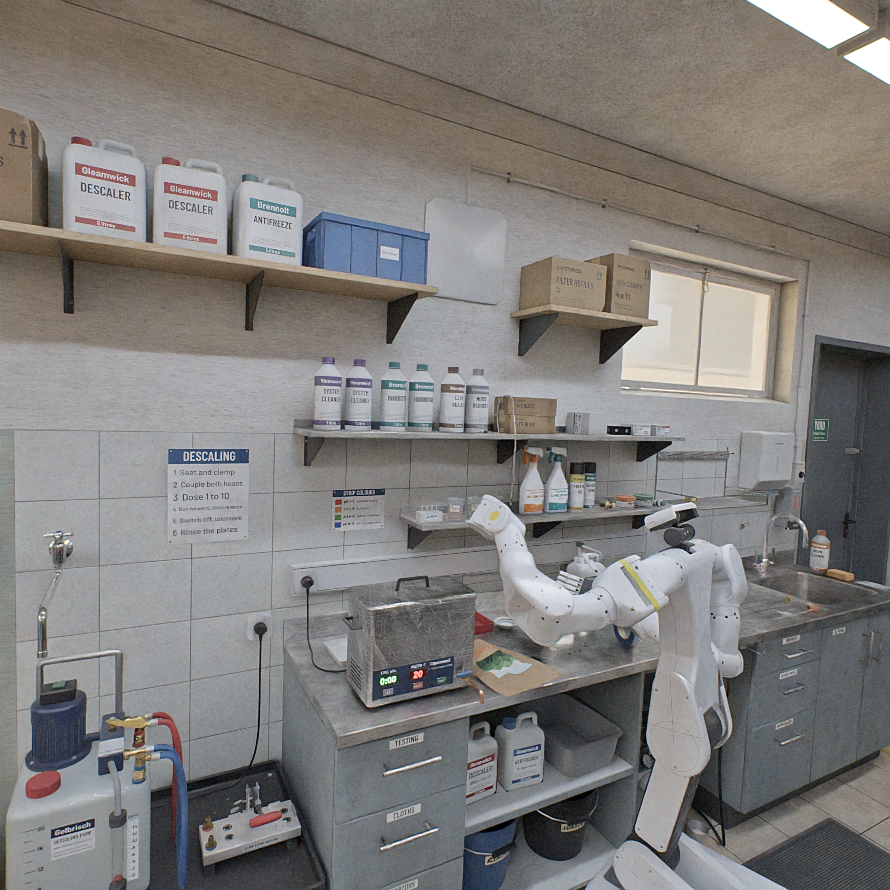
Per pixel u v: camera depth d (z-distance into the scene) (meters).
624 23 1.686
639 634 1.873
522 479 2.416
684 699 1.474
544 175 2.355
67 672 1.688
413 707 1.591
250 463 1.887
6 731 1.633
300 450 1.962
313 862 1.545
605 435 2.338
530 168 2.321
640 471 2.743
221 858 1.518
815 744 2.550
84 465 1.667
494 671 1.798
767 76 1.917
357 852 1.515
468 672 1.662
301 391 1.954
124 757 1.447
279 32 1.772
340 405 1.866
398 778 1.556
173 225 1.559
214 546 1.854
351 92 1.955
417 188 2.096
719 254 2.895
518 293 2.340
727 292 3.121
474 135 2.189
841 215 3.173
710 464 2.980
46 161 1.524
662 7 1.613
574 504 2.387
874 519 3.956
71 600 1.678
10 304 1.562
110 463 1.698
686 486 2.906
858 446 4.032
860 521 4.032
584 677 1.825
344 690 1.669
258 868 1.551
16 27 1.522
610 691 2.138
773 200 2.964
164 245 1.497
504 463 2.366
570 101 2.121
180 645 1.829
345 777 1.481
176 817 1.554
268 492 1.923
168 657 1.815
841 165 2.557
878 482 3.935
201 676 1.867
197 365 1.794
